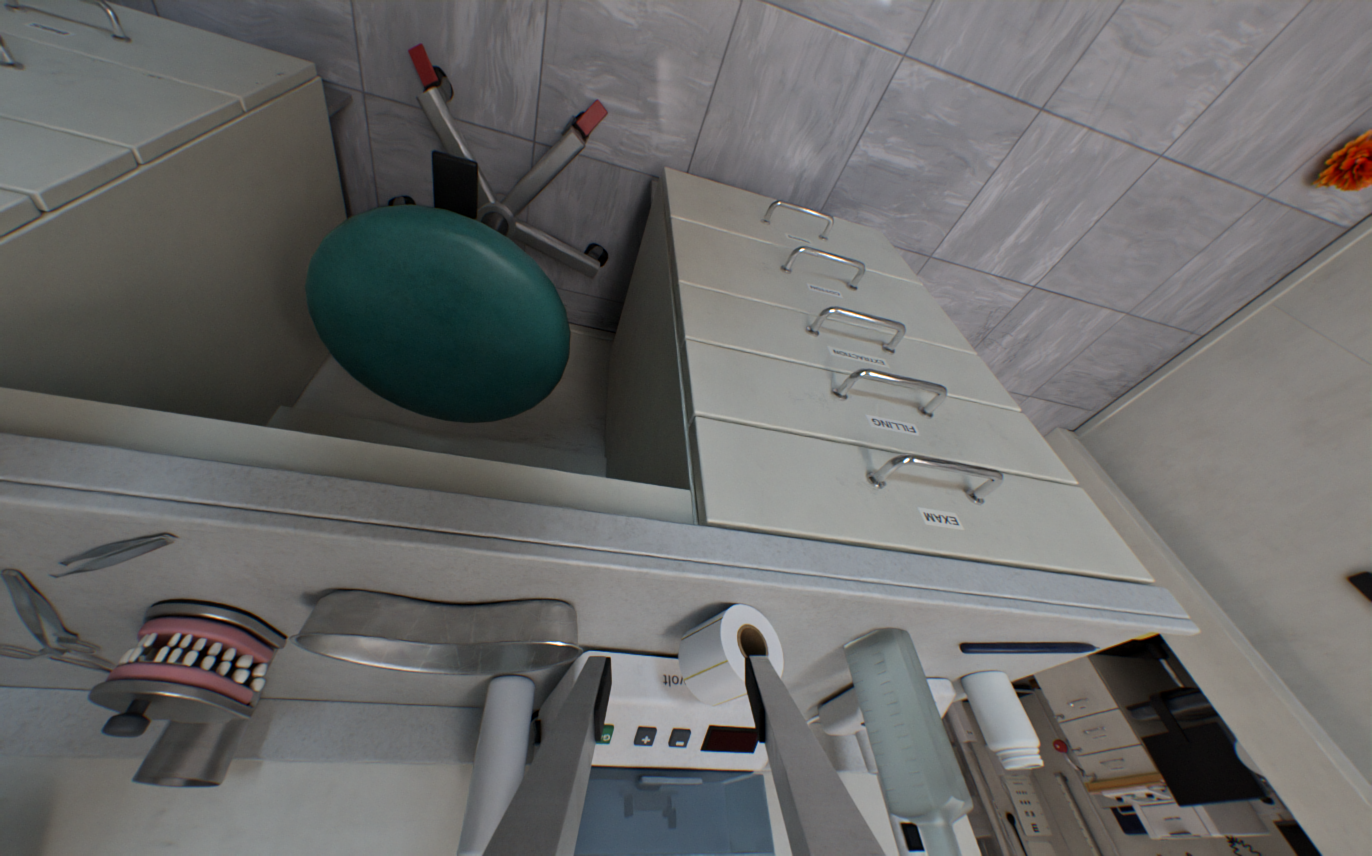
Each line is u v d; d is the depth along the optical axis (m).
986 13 0.791
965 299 1.193
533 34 0.800
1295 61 0.847
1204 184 0.999
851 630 0.433
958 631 0.440
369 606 0.342
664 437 0.510
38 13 0.602
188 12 0.772
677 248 0.648
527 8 0.776
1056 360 1.345
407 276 0.567
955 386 0.600
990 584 0.388
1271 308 1.180
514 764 0.458
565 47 0.813
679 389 0.484
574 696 0.168
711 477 0.385
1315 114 0.908
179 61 0.619
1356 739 0.962
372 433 0.813
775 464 0.416
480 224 0.565
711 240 0.696
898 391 0.554
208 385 0.626
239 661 0.378
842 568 0.358
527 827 0.117
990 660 0.506
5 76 0.492
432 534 0.291
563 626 0.353
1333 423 1.057
